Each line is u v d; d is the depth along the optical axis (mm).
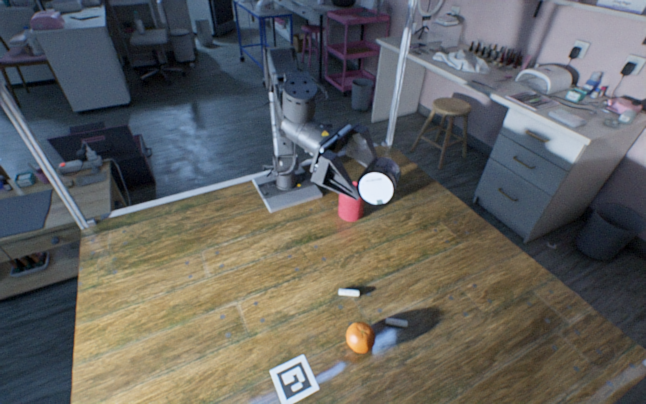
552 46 2130
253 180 1178
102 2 3620
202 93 3691
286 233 1003
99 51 3005
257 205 1097
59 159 2668
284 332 766
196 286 855
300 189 1142
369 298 838
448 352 738
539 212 1906
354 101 3388
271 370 701
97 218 1555
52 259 1771
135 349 730
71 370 1452
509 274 904
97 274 877
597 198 2143
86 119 3183
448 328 781
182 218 1043
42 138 2904
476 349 744
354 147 671
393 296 844
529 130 1821
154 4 4105
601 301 1768
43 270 1717
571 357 735
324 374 698
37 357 1491
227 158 2726
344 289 841
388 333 769
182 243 965
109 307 805
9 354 1499
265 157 2748
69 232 1559
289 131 645
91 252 933
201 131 3052
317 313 804
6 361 1476
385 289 859
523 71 2016
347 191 613
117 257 921
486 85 2031
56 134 2962
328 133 625
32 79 3673
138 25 3556
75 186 1705
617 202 2048
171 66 4312
